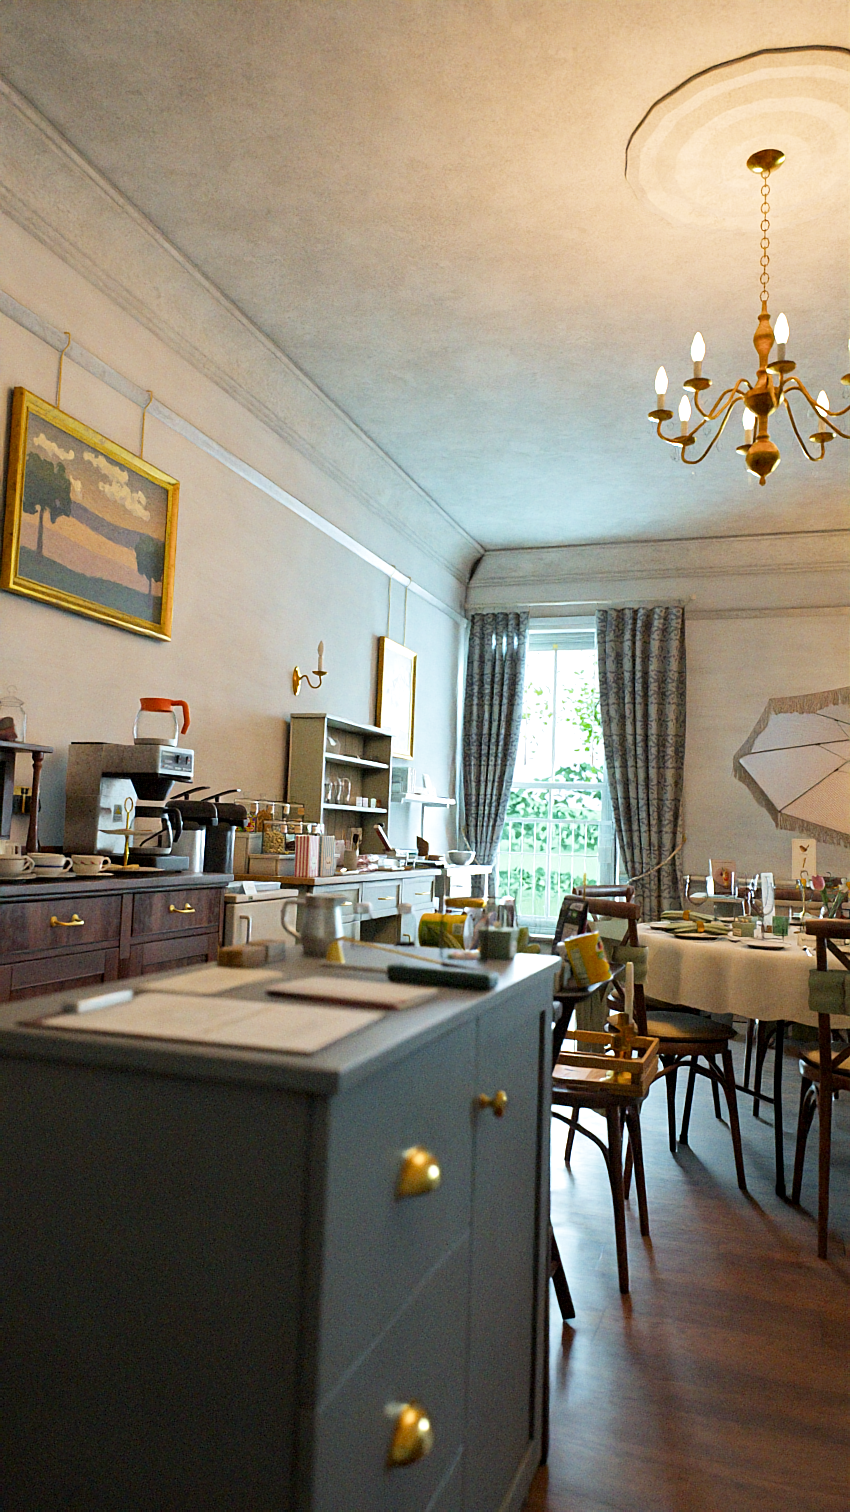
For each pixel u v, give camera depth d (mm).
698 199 3371
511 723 7689
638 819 7231
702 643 7337
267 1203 904
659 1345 2230
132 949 3005
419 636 6959
